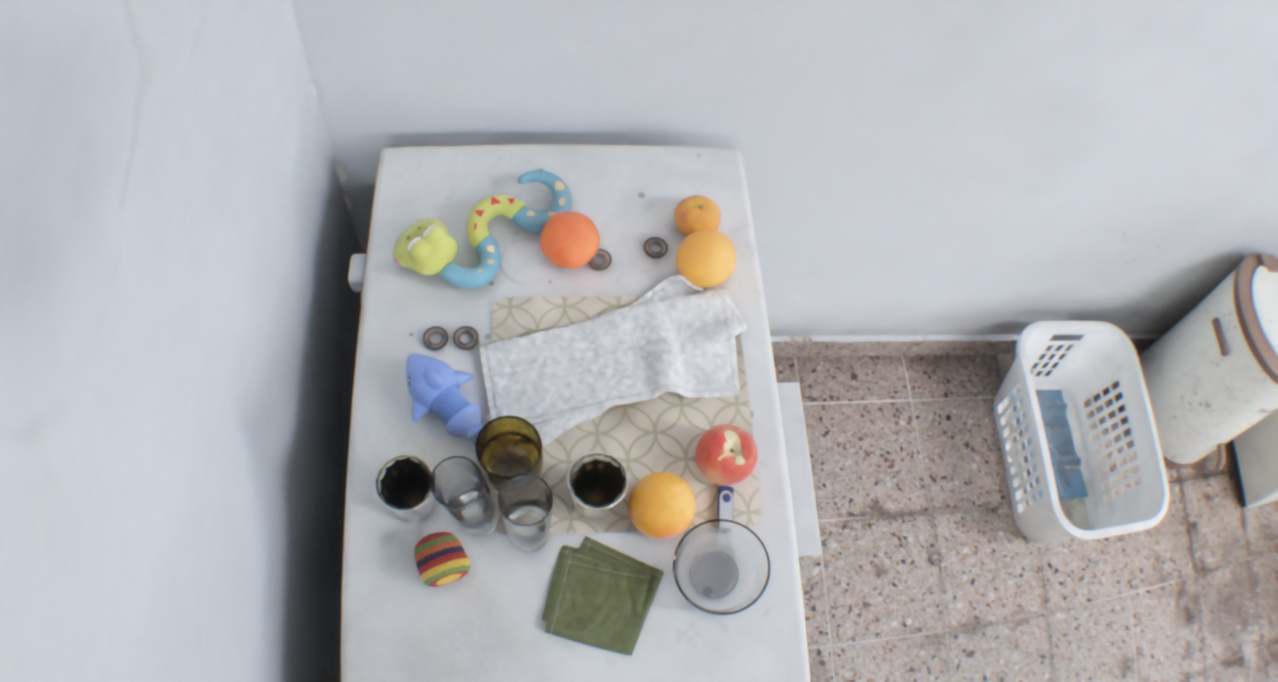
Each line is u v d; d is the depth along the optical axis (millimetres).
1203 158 1349
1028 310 1946
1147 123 1269
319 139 1229
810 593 1829
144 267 636
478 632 930
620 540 994
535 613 946
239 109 858
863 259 1700
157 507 650
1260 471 1877
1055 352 1984
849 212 1542
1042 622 1819
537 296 1133
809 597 1825
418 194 1193
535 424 1039
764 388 1098
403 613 932
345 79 1155
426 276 1134
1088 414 2090
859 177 1442
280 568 1005
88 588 502
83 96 496
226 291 848
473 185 1207
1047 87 1208
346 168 1347
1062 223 1584
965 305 1908
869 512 1926
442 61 1143
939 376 2104
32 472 440
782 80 1213
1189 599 1853
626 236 1187
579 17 1085
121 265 591
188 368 739
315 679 1113
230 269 859
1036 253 1695
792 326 1967
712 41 1137
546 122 1282
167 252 686
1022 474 1974
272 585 965
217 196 810
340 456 1382
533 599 954
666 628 950
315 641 1138
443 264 1080
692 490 1026
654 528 941
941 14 1078
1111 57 1125
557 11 1072
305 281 1176
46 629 426
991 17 1075
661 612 958
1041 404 2069
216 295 817
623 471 950
